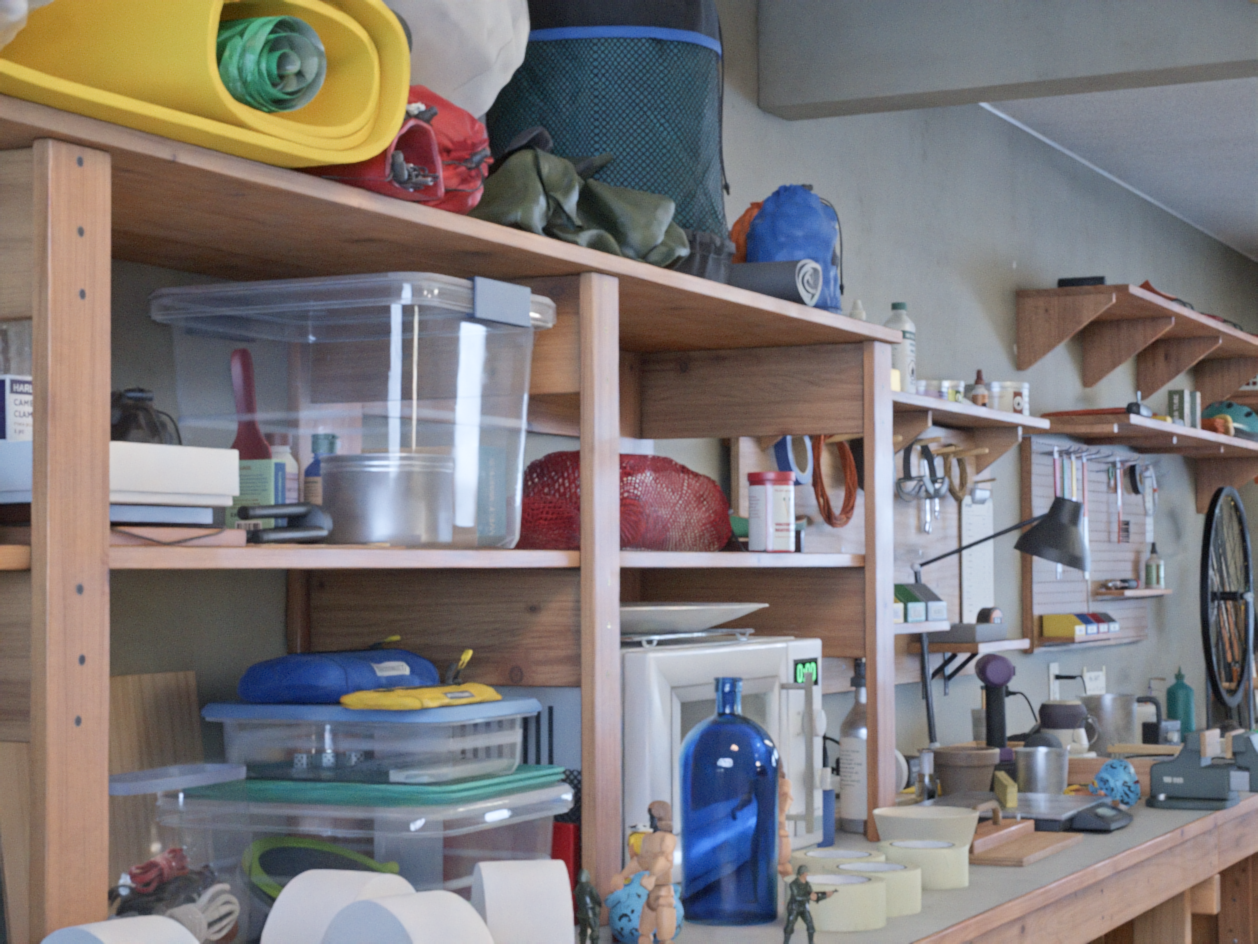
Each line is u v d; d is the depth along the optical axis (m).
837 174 4.527
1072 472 5.734
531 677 2.703
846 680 4.405
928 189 5.012
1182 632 7.033
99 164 1.880
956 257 5.174
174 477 2.019
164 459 2.007
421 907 1.816
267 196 2.126
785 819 3.097
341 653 2.591
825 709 4.413
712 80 3.086
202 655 2.679
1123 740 4.913
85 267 1.861
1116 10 3.904
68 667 1.833
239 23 2.011
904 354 4.512
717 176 3.074
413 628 2.773
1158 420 5.875
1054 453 5.600
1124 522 6.336
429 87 2.625
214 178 2.027
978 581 5.118
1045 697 5.723
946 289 5.107
